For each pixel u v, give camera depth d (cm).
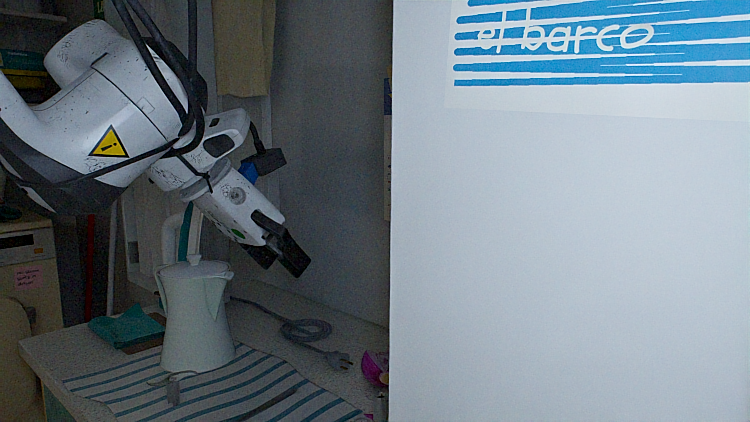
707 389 22.4
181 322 86.1
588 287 25.4
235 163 138.2
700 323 22.3
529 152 26.7
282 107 121.1
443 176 30.6
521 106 26.5
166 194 143.4
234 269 145.6
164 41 39.1
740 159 20.6
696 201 21.8
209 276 85.0
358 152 105.6
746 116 20.2
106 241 213.2
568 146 25.2
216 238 112.3
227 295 118.5
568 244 25.9
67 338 100.5
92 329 102.7
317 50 110.2
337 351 90.2
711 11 20.6
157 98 44.5
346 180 109.2
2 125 37.7
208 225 109.6
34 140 39.7
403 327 34.4
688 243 22.2
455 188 30.1
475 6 27.6
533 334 27.8
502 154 27.7
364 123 103.4
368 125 102.7
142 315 109.2
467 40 28.2
